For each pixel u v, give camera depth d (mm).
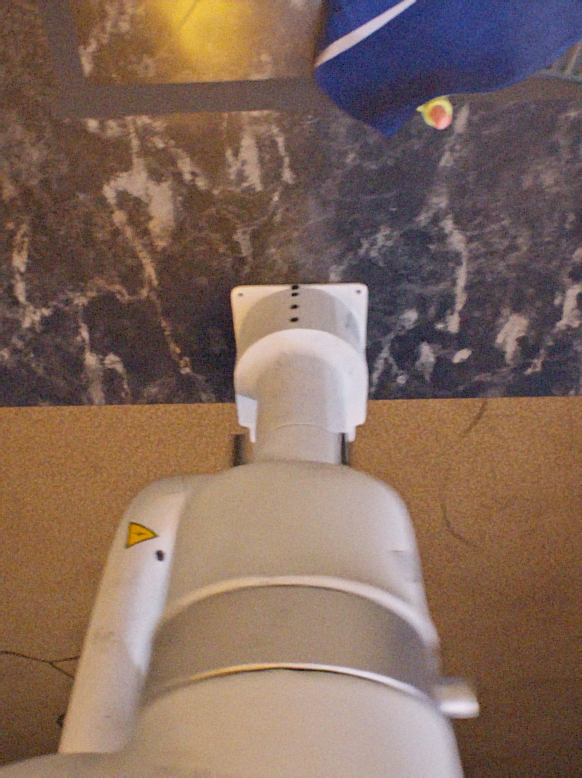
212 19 496
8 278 643
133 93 530
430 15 484
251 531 183
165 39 505
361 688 139
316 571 172
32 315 671
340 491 195
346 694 137
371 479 207
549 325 672
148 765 135
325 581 156
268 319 611
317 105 535
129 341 691
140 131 550
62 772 136
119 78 523
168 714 142
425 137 551
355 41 475
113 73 521
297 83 524
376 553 183
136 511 466
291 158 563
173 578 186
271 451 519
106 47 509
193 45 507
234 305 654
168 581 189
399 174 571
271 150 559
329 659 142
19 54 513
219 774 126
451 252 619
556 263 626
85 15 495
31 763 142
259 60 514
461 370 711
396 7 473
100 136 553
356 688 139
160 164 568
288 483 195
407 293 649
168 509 465
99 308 664
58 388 734
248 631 147
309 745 128
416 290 647
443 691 168
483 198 585
